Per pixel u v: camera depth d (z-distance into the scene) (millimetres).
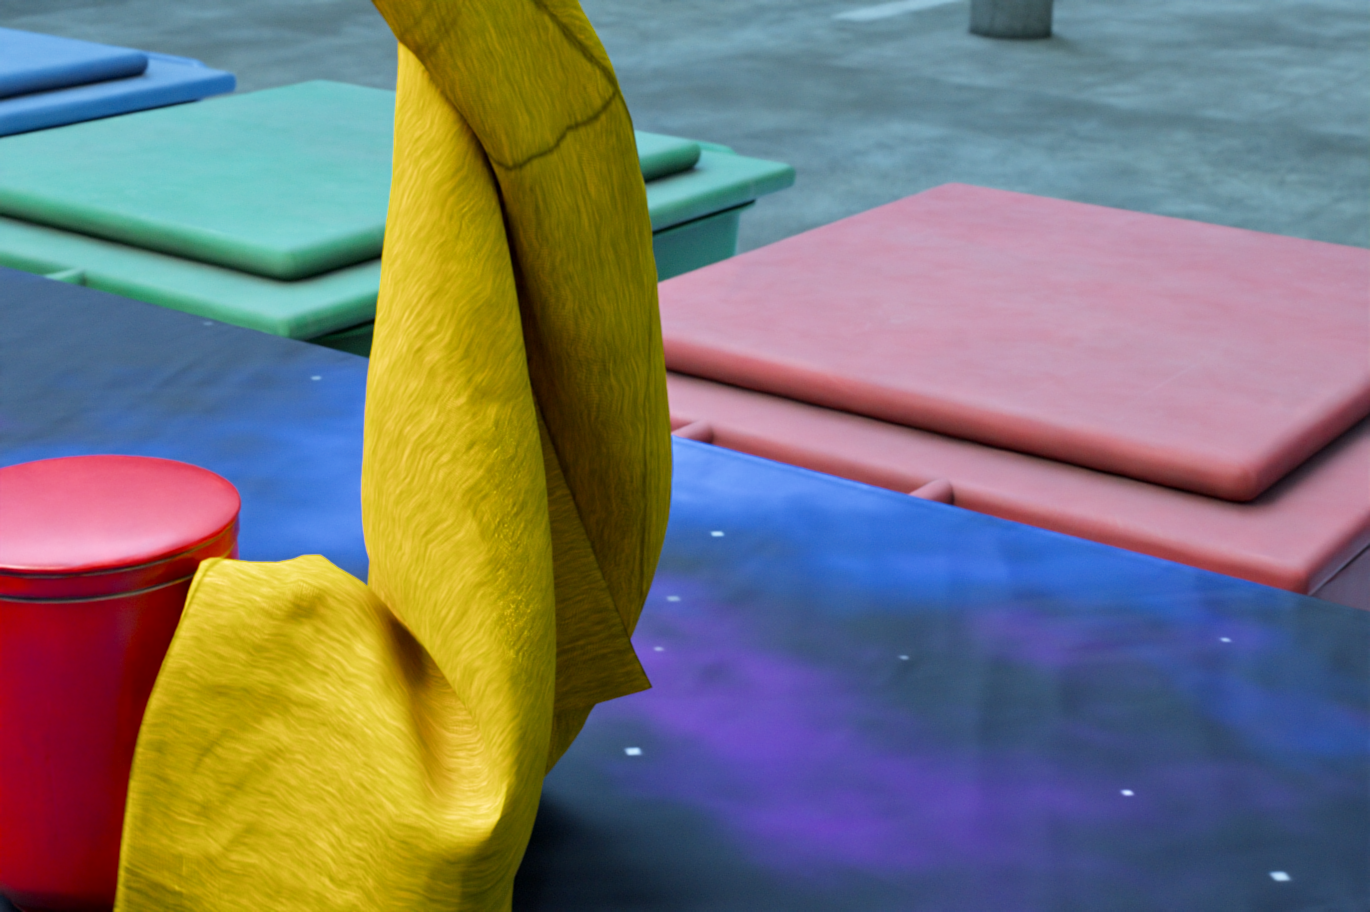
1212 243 1414
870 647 818
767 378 1164
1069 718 766
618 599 668
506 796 551
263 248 1367
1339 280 1333
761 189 1690
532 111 570
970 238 1414
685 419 1141
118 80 2007
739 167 1710
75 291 1253
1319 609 860
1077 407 1092
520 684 559
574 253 591
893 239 1408
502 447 566
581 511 653
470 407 563
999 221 1460
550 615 575
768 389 1168
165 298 1350
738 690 782
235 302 1324
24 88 1923
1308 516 1021
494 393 567
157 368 1121
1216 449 1037
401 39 551
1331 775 730
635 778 719
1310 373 1153
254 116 1744
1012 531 931
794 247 1383
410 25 546
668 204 1596
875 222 1450
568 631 667
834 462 1091
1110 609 856
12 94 1917
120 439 1019
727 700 774
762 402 1163
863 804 705
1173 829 694
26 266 1419
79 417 1047
